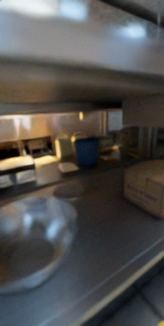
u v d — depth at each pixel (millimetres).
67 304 368
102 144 1750
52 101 801
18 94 513
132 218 665
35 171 1328
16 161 1511
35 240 568
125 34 177
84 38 154
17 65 156
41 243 553
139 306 519
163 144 2116
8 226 568
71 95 617
